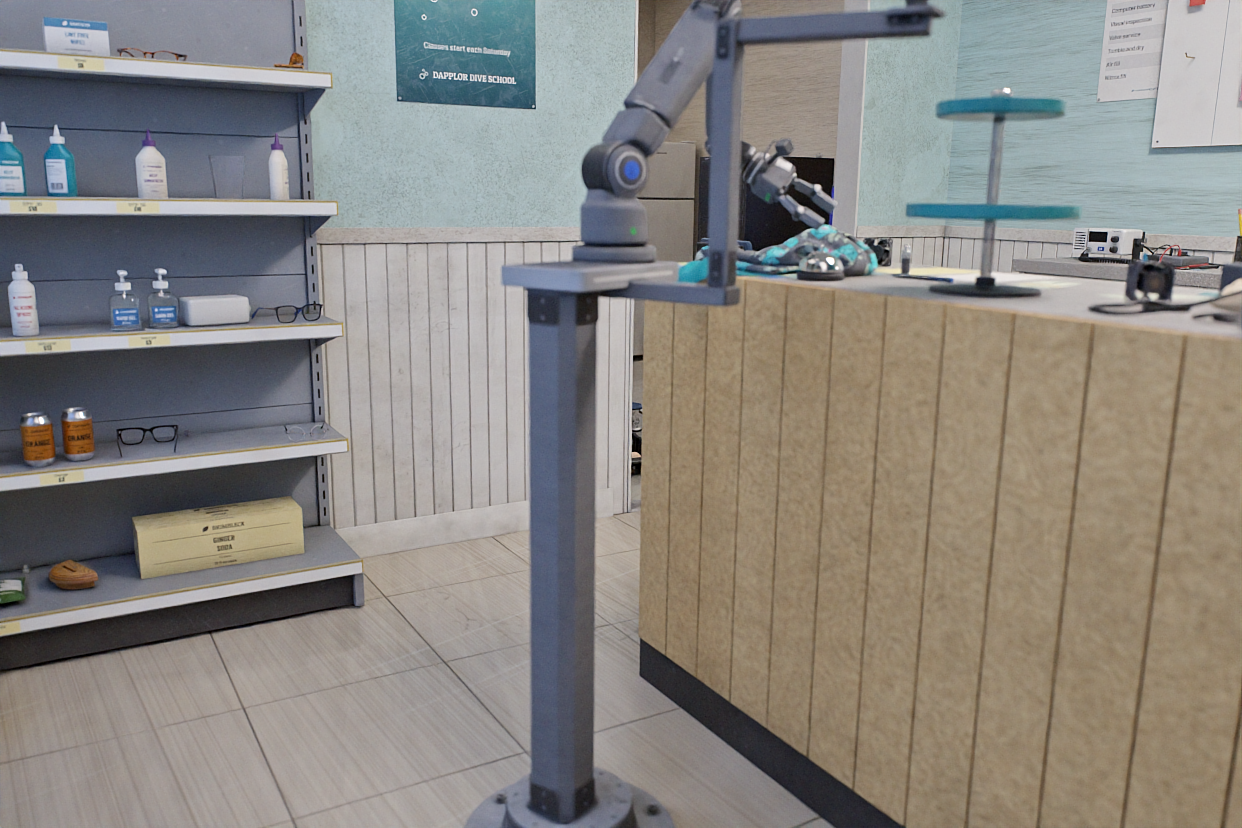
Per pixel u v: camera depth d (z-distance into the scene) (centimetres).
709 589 206.4
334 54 279.3
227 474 280.5
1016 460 138.4
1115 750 129.4
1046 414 133.6
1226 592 115.2
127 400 264.2
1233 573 114.3
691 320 202.9
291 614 264.5
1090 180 353.4
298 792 188.7
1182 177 325.6
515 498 333.8
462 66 297.9
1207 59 313.5
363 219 291.7
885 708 165.2
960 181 401.9
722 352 194.9
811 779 184.5
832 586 173.6
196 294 267.9
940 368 148.8
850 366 164.7
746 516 193.1
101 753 200.8
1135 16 333.7
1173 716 122.2
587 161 155.3
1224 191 314.7
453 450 319.4
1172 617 121.1
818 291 169.7
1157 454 120.8
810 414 174.4
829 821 181.2
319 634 256.2
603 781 173.7
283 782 191.8
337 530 304.7
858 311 162.0
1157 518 121.6
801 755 186.4
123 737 206.7
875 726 167.6
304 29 268.3
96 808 183.0
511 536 331.5
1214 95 312.7
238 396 278.1
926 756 158.2
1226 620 115.5
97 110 248.7
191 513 265.6
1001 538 141.8
